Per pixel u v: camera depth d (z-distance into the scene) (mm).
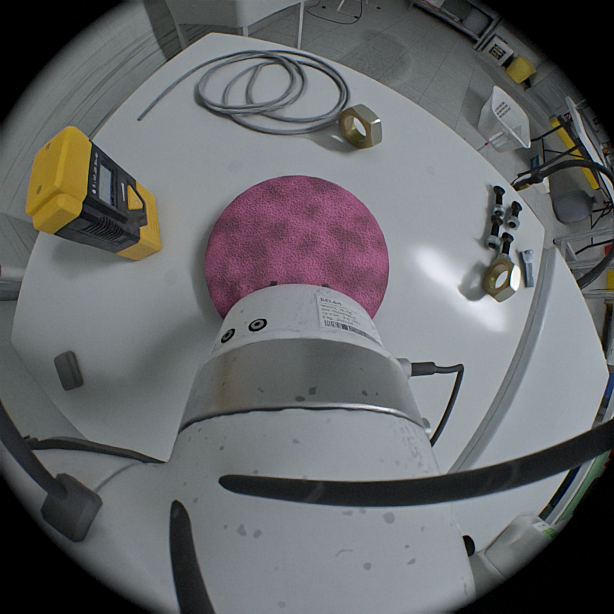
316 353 56
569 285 235
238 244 172
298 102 203
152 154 191
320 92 205
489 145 1172
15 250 405
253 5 431
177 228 193
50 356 177
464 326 212
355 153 206
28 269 174
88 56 355
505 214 221
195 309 194
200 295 194
